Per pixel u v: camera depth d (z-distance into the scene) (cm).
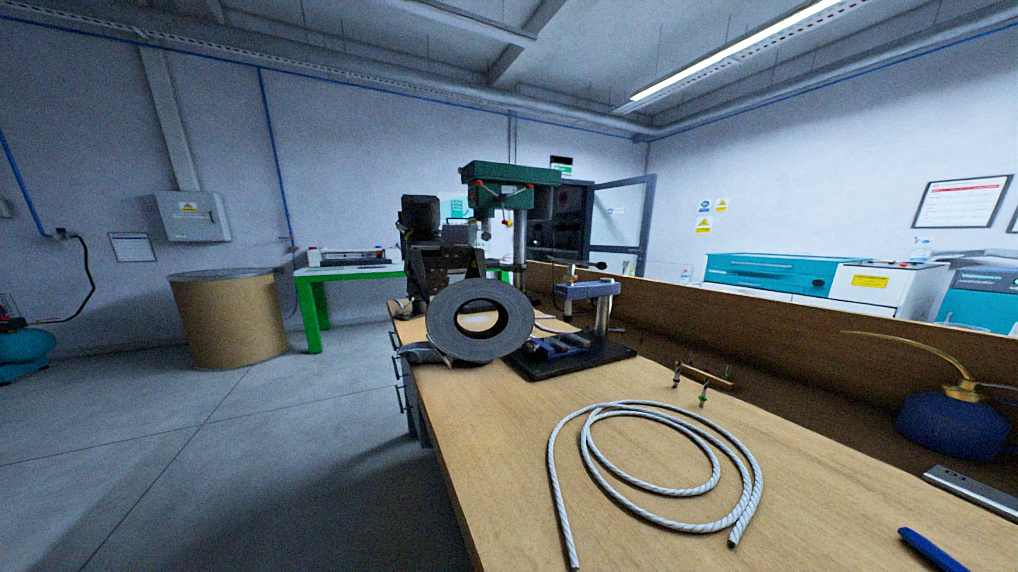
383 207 299.7
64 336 226.1
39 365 206.6
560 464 36.4
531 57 254.0
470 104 311.4
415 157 301.1
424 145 302.0
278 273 269.1
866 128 247.4
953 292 179.9
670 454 38.1
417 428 96.1
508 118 332.4
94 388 184.5
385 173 293.0
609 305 70.9
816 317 54.1
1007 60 191.9
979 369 40.0
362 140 278.0
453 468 35.8
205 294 194.8
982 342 39.6
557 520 29.3
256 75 236.5
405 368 112.0
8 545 91.5
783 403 49.6
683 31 245.5
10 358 186.7
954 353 41.6
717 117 346.1
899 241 239.0
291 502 106.3
